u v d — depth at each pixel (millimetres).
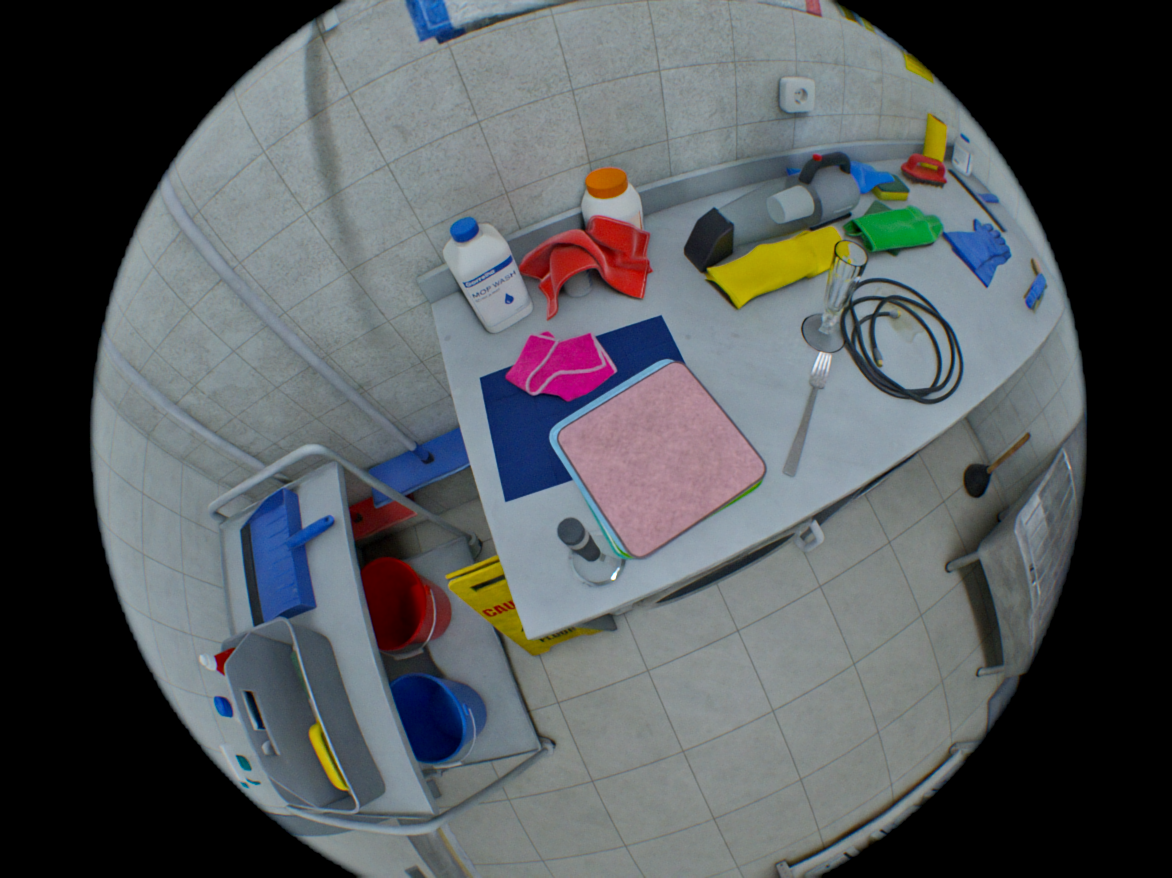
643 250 734
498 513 614
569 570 566
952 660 1048
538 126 603
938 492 1316
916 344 604
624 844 1024
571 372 659
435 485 1439
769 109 672
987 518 1218
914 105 655
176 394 673
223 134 339
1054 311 556
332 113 439
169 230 399
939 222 674
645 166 736
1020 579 729
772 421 600
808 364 625
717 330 674
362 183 567
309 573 741
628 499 581
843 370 611
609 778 1152
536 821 1104
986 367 560
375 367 914
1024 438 932
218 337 644
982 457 1315
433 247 731
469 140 583
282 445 977
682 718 1206
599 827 1070
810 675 1181
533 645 1287
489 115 557
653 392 637
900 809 706
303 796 421
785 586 1319
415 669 1237
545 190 717
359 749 558
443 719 1155
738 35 508
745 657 1252
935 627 1126
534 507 609
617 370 673
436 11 155
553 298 742
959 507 1271
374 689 635
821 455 567
